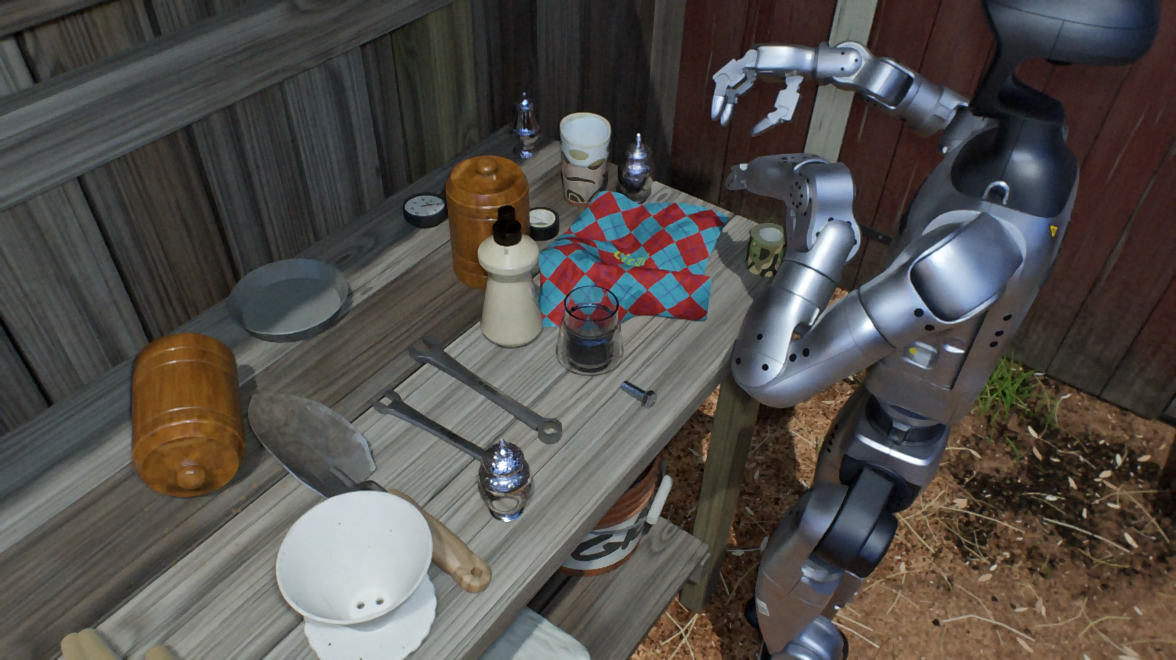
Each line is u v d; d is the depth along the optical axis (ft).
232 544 2.711
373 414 3.110
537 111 6.278
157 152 3.366
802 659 4.095
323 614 2.293
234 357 3.054
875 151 7.072
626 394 3.204
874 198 7.313
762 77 3.831
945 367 2.931
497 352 3.350
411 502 2.694
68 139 2.937
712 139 8.060
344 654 2.414
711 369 3.306
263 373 3.245
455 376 3.225
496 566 2.674
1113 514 6.283
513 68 5.841
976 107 2.572
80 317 3.399
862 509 3.433
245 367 3.265
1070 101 5.991
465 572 2.576
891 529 3.426
